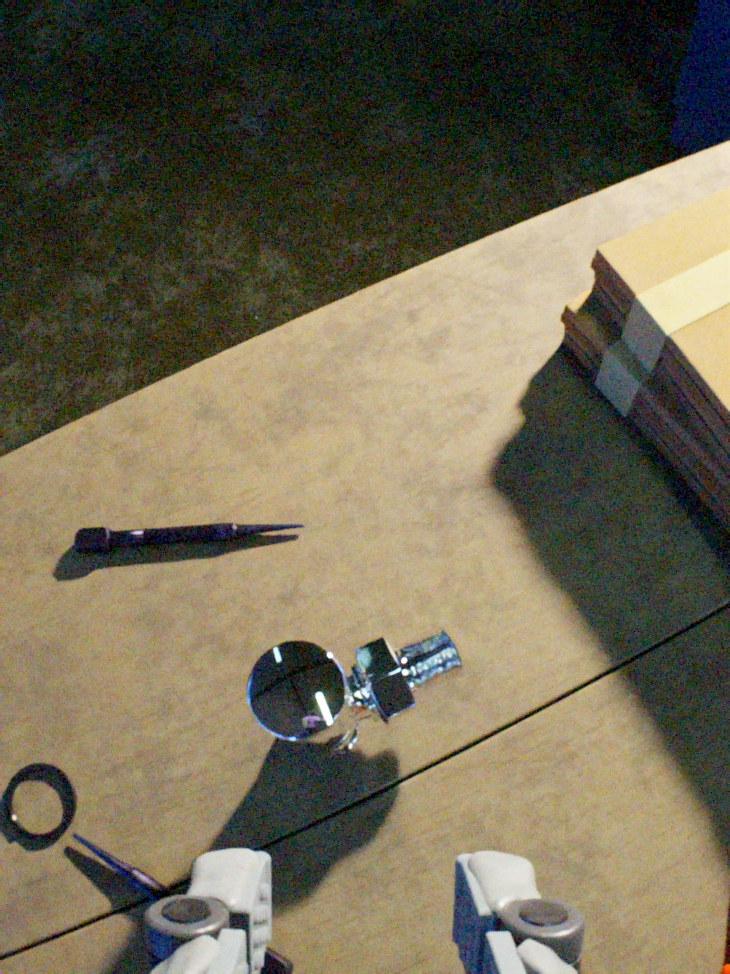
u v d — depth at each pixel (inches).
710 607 13.11
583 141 58.11
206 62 64.54
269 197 57.94
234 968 4.16
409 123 59.88
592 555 13.62
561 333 15.30
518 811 12.12
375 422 14.86
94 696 13.30
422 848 12.02
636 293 12.75
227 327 53.80
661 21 63.23
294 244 56.07
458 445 14.57
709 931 11.16
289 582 13.83
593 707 12.63
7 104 64.93
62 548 14.37
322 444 14.77
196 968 4.08
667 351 12.67
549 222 16.34
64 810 12.60
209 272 55.70
